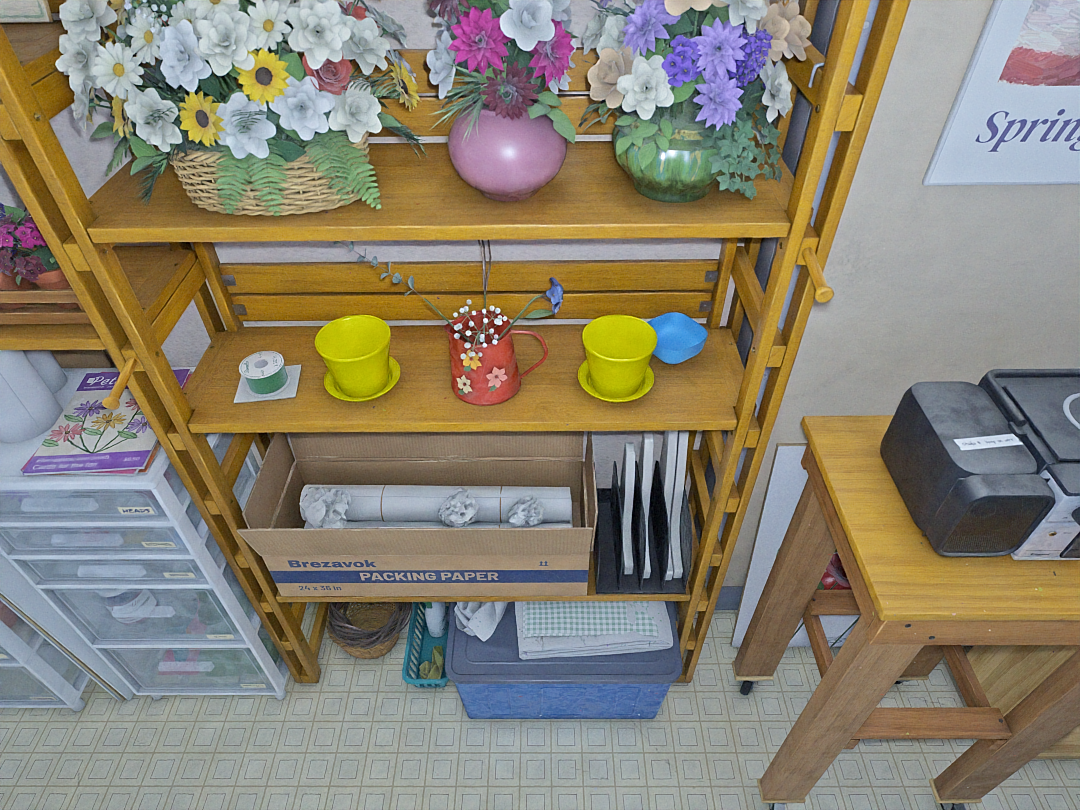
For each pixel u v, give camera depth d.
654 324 1.219
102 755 1.608
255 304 1.258
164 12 0.715
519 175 0.832
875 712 1.248
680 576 1.454
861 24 0.690
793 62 0.888
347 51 0.765
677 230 0.851
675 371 1.174
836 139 0.978
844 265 1.134
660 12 0.707
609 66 0.770
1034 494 0.823
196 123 0.747
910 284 1.159
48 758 1.604
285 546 1.295
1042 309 1.193
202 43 0.687
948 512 0.870
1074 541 0.885
